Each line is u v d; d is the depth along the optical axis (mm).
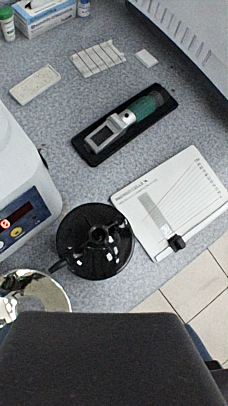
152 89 543
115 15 582
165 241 483
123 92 538
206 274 1407
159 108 535
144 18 544
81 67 536
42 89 511
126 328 50
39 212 393
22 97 503
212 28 409
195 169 515
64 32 556
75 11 551
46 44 545
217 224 507
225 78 460
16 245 416
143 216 487
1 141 315
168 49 576
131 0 512
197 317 1359
